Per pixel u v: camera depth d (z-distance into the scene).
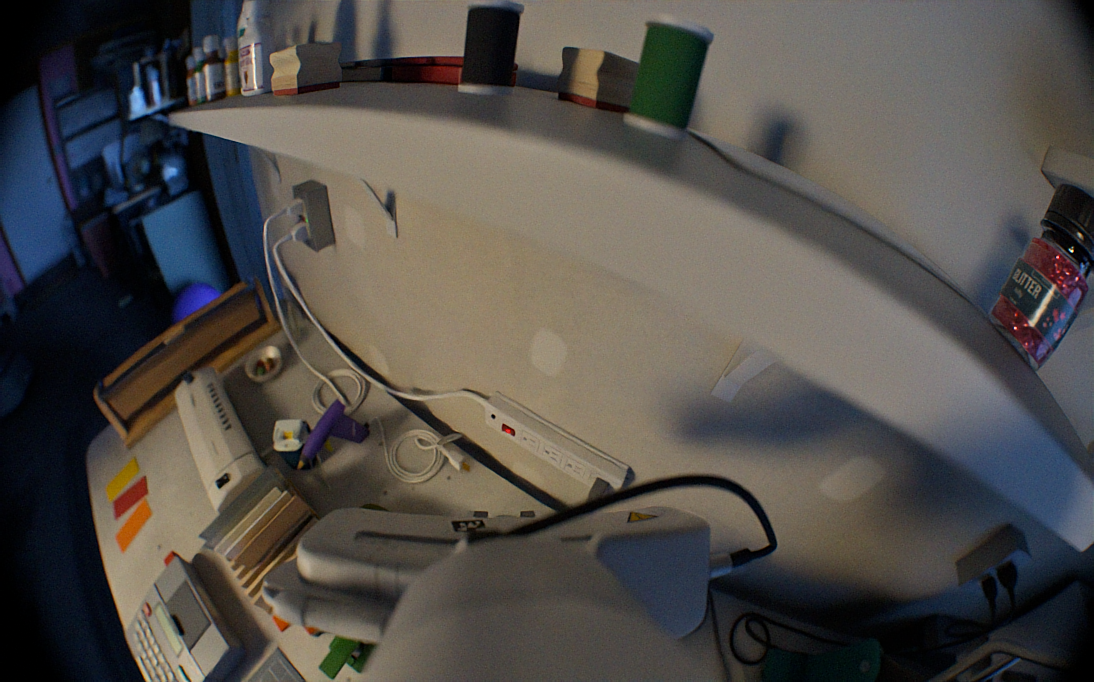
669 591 0.111
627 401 0.383
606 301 0.332
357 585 0.090
